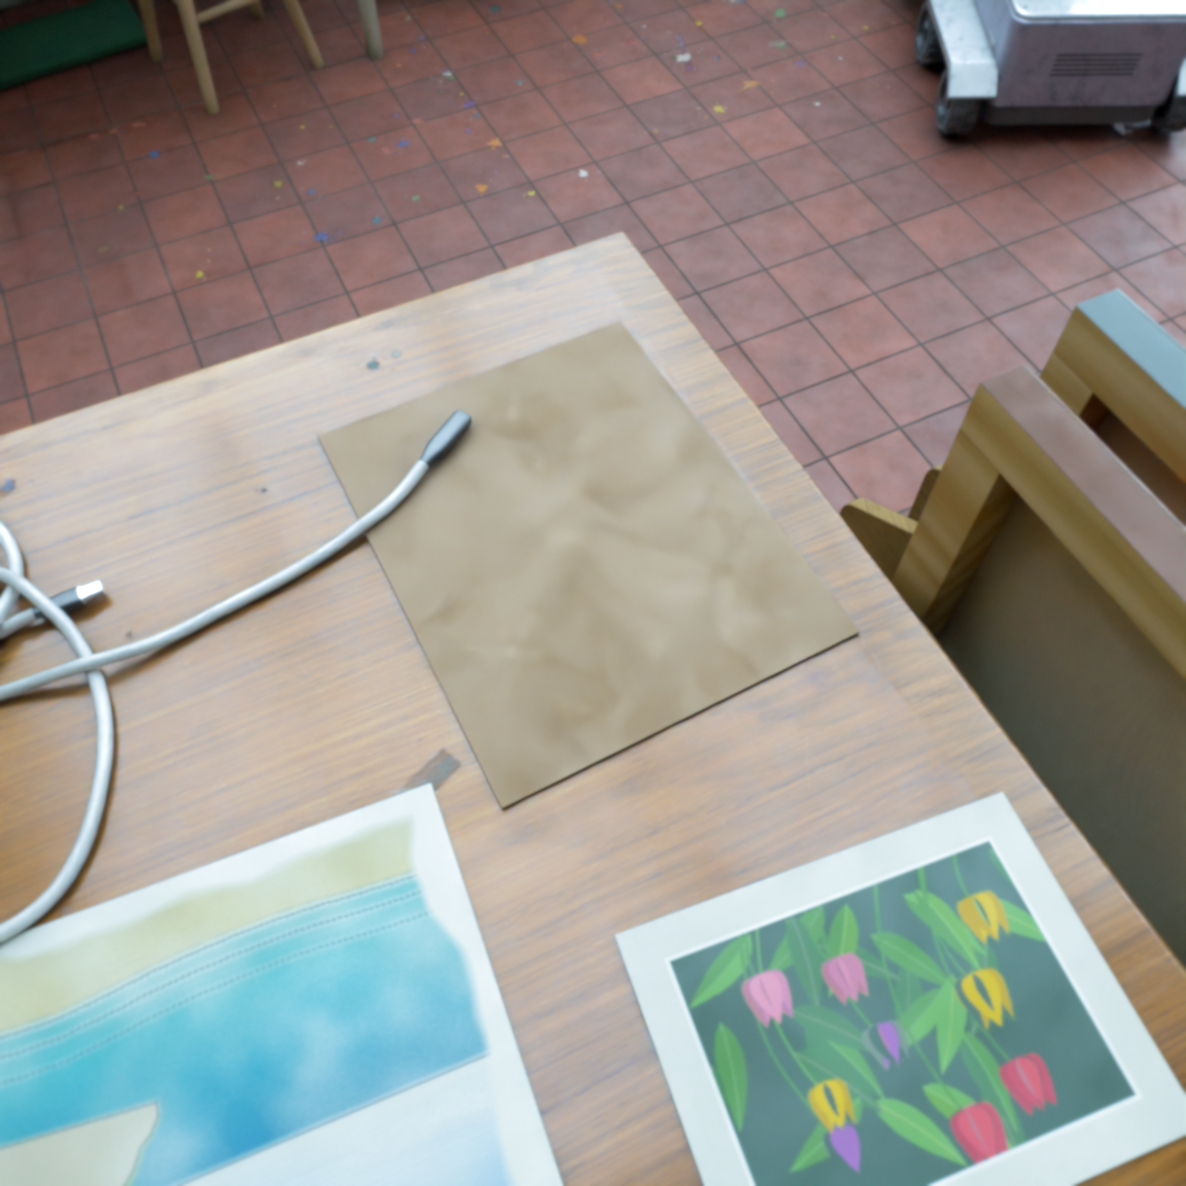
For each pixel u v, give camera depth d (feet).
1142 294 6.359
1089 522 2.040
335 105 7.549
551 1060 1.487
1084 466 2.062
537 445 2.098
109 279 6.564
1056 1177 1.394
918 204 6.852
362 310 6.379
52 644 1.873
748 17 8.108
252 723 1.782
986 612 2.696
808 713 1.778
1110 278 6.440
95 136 7.380
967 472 2.349
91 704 1.806
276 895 1.614
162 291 6.497
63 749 1.761
